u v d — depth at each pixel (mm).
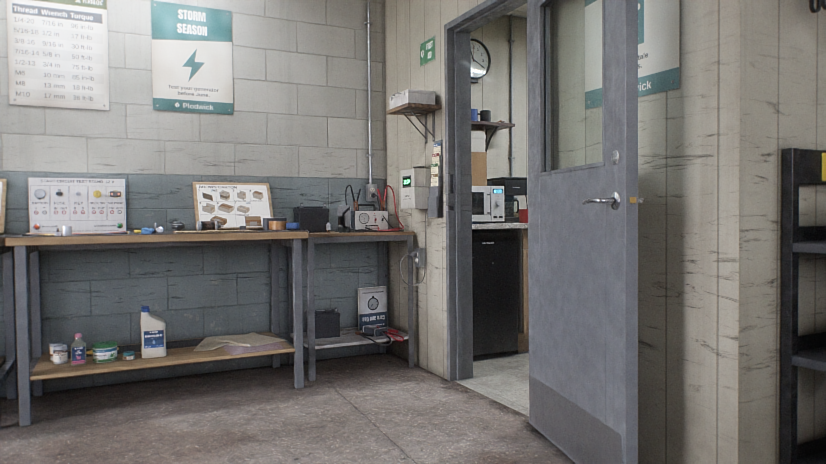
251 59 3855
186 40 3677
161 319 3296
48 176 3379
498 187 4232
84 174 3456
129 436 2686
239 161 3835
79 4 3423
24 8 3308
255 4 3859
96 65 3467
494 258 4034
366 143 4213
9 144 3295
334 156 4112
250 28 3848
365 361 4034
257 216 3759
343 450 2500
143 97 3583
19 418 2824
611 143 2019
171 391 3378
